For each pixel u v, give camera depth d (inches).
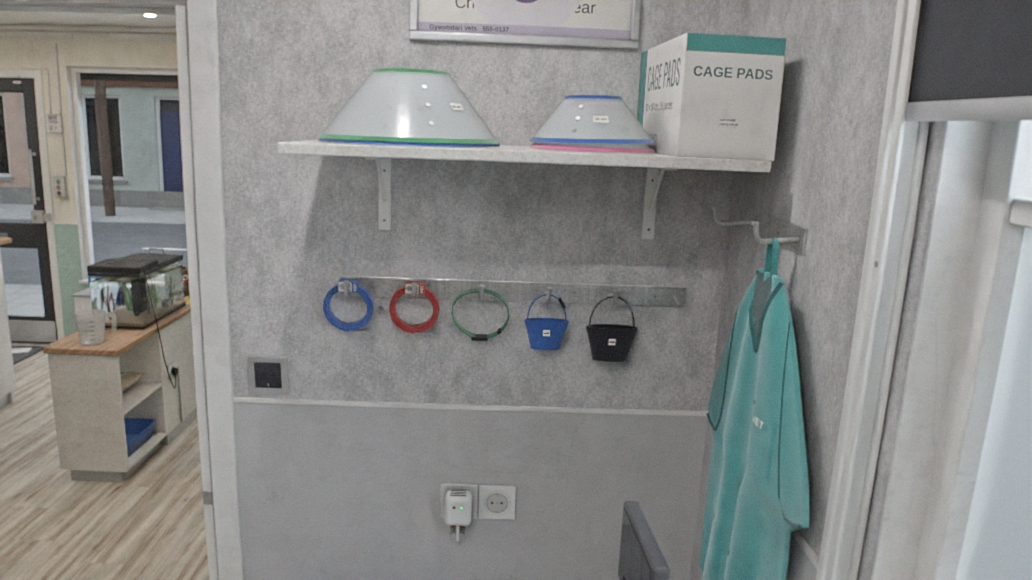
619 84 56.29
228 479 62.38
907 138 31.49
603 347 58.65
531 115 56.69
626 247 59.07
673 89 46.36
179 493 140.61
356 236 58.51
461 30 55.10
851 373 33.98
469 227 58.51
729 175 57.95
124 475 144.24
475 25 55.04
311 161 57.16
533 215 58.39
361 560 64.62
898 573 34.71
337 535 64.05
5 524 126.47
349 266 59.03
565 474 63.12
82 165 217.43
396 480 62.98
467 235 58.65
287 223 58.19
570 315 60.23
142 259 160.77
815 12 43.37
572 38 55.10
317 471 62.68
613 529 64.36
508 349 60.77
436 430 62.03
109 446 141.08
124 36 206.79
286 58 55.44
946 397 32.75
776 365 42.66
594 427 62.21
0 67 208.78
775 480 42.23
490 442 62.35
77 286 223.18
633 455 62.84
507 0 54.67
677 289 59.77
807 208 43.90
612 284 59.72
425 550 64.50
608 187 58.00
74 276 222.48
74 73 211.52
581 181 57.86
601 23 55.16
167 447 160.11
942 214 30.91
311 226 58.28
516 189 57.91
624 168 57.69
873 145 36.23
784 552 42.00
